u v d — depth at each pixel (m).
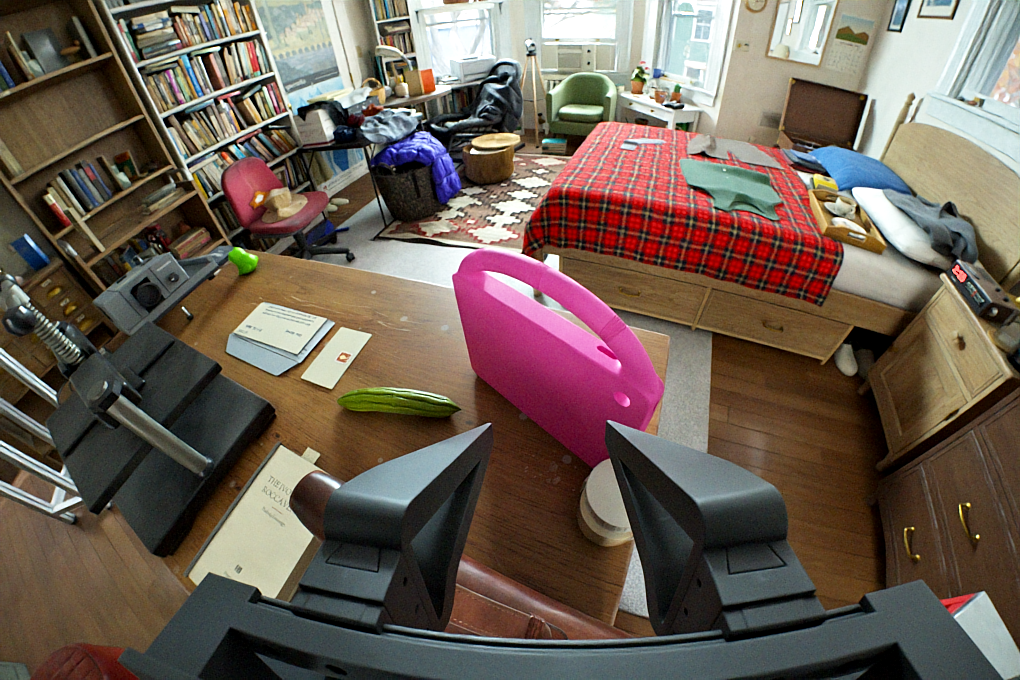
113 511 1.140
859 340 1.468
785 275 1.201
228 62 1.641
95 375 0.307
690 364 1.479
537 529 0.380
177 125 1.531
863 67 1.777
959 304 0.745
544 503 0.400
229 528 0.364
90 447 0.332
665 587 0.082
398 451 0.461
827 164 1.538
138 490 0.383
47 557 0.961
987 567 0.443
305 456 0.445
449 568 0.093
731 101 2.453
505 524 0.387
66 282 1.147
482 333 0.437
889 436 0.991
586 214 1.436
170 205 1.394
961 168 0.966
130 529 1.090
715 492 0.065
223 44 1.661
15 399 0.995
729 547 0.059
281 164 2.331
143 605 0.891
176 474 0.401
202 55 1.549
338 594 0.057
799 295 1.209
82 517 1.109
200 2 1.440
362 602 0.056
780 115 2.338
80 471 0.307
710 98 2.559
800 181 1.471
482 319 0.414
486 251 0.342
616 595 0.322
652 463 0.087
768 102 2.316
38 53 0.851
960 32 0.885
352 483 0.079
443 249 2.250
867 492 0.984
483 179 2.872
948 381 0.765
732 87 2.370
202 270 0.704
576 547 0.362
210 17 1.427
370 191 3.110
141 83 1.257
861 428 1.156
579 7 2.991
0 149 0.839
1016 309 0.597
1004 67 0.730
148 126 1.395
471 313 0.428
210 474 0.404
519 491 0.413
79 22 0.929
